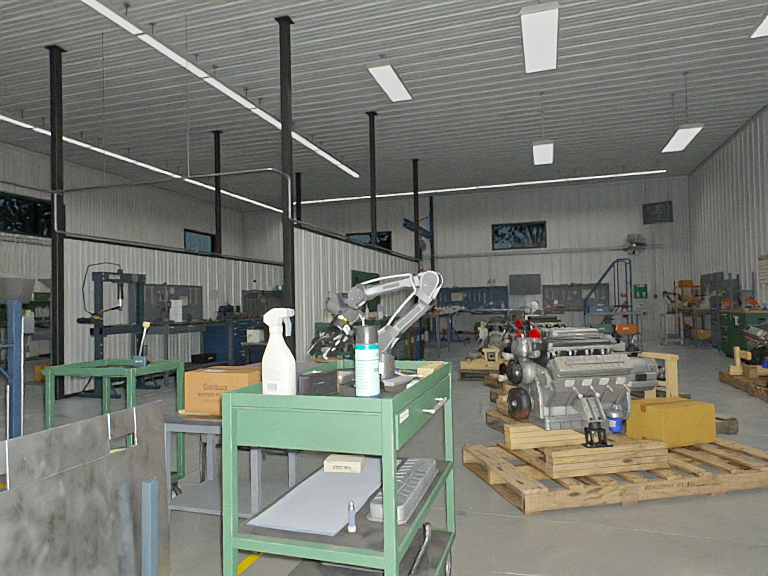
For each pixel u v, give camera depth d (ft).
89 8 19.425
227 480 4.779
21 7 19.374
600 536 8.266
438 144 36.705
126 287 25.462
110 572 5.924
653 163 43.062
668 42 22.874
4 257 34.319
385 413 4.333
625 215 48.853
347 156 39.157
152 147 36.110
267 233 60.348
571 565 7.383
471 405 18.777
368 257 28.750
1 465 4.882
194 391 8.505
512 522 8.827
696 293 42.243
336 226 57.719
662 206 45.337
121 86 26.119
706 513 9.098
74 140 31.987
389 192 52.119
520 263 51.648
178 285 28.736
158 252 27.624
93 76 25.092
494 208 52.511
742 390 20.514
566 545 7.979
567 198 50.449
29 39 21.638
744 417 16.252
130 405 8.604
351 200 55.737
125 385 24.469
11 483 4.956
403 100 26.549
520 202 51.777
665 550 7.790
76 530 5.560
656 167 44.535
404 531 4.792
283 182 20.035
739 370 22.076
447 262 53.876
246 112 29.898
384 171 43.731
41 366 22.821
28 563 5.052
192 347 30.039
